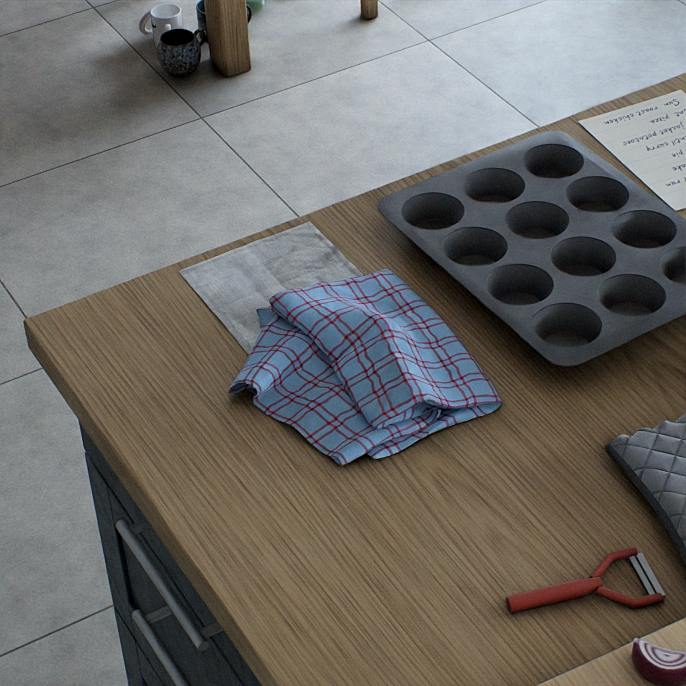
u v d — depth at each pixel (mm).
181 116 3802
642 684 1388
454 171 1937
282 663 1443
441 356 1715
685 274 1823
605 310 1735
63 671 2606
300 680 1428
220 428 1671
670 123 2051
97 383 1730
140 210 3531
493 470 1610
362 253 1879
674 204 1922
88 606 2705
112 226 3492
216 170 3632
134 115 3813
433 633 1461
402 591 1499
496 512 1568
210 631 1614
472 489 1592
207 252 1892
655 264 1790
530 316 1733
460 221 1863
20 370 3155
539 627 1461
